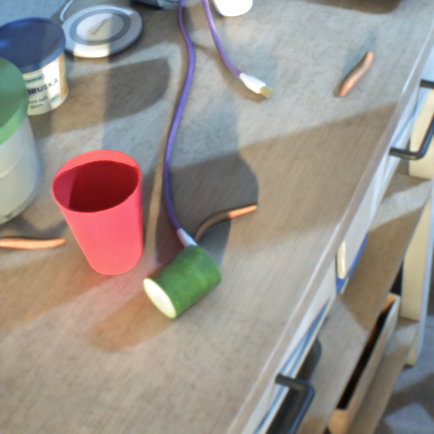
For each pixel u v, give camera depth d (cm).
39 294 81.1
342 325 118.4
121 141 95.9
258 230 83.7
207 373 72.2
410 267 150.1
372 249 127.9
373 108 94.3
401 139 104.8
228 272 80.3
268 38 106.1
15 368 74.9
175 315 75.9
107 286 80.9
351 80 97.4
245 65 102.9
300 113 95.4
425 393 160.7
